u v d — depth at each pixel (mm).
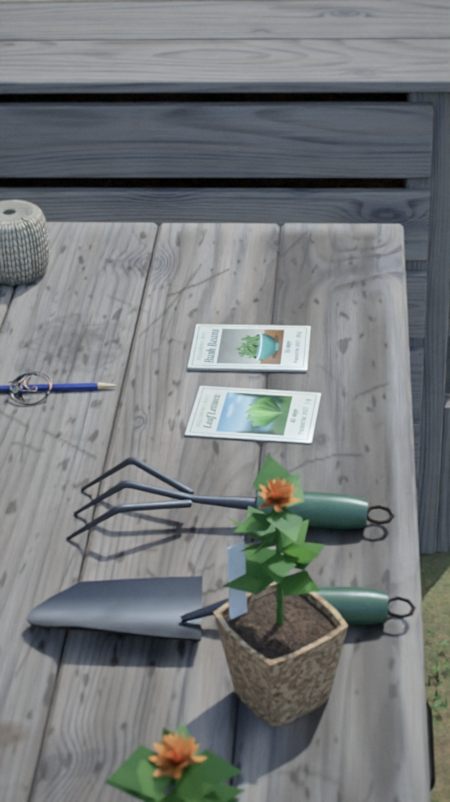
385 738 1137
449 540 2657
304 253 1743
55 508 1376
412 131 2238
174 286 1694
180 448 1446
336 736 1141
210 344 1584
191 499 1342
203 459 1430
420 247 2337
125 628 1232
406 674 1192
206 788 856
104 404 1508
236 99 3132
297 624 1140
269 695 1126
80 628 1213
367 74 2213
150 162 2293
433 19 2384
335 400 1502
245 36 2349
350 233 1780
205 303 1662
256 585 1120
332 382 1528
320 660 1129
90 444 1454
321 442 1446
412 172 2272
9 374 1558
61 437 1465
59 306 1665
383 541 1323
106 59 2291
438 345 2446
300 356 1560
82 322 1636
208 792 882
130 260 1743
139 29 2388
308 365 1554
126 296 1678
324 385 1524
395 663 1201
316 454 1430
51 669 1210
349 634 1231
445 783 2244
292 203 2312
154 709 1169
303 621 1143
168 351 1585
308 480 1398
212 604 1235
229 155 2278
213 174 2296
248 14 2426
